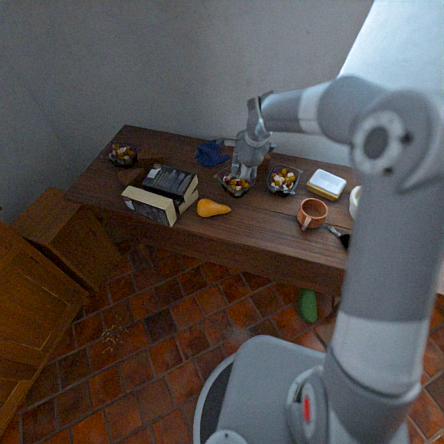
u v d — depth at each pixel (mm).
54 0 1007
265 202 994
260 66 973
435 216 249
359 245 298
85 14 1014
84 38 1092
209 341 1464
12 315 1071
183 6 895
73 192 1037
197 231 924
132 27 1000
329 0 772
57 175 1748
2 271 983
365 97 301
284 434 462
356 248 303
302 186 1039
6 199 1457
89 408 1290
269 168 1101
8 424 1258
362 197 290
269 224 936
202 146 1152
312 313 1484
